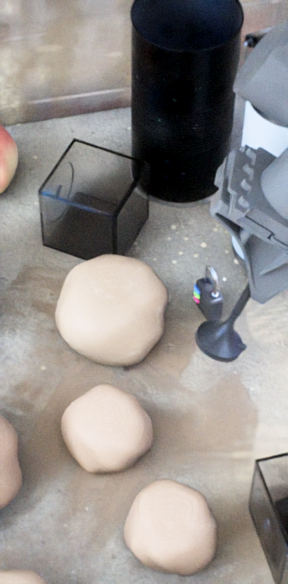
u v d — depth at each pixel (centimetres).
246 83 83.8
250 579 95.4
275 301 112.6
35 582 88.5
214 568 95.9
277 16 127.4
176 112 109.8
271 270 96.2
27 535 97.5
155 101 109.7
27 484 100.4
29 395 105.8
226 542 97.3
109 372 107.4
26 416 104.5
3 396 105.8
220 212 91.1
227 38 112.8
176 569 92.8
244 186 90.7
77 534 97.6
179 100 108.6
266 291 98.8
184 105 109.0
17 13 118.9
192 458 102.1
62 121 127.2
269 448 102.8
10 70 124.3
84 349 104.8
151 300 104.9
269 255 95.7
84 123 127.1
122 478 100.8
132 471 101.2
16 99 127.9
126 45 125.6
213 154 115.3
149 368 107.7
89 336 103.6
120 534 97.7
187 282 113.9
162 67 106.2
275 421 104.5
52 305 112.0
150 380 106.9
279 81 83.2
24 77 125.5
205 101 109.2
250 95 84.6
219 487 100.4
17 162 118.8
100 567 95.9
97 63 126.5
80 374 107.3
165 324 110.8
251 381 107.0
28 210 119.4
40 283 113.6
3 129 117.0
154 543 91.9
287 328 110.7
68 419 99.4
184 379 107.1
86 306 104.0
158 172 116.7
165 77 107.0
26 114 129.9
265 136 100.0
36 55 123.6
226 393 106.2
